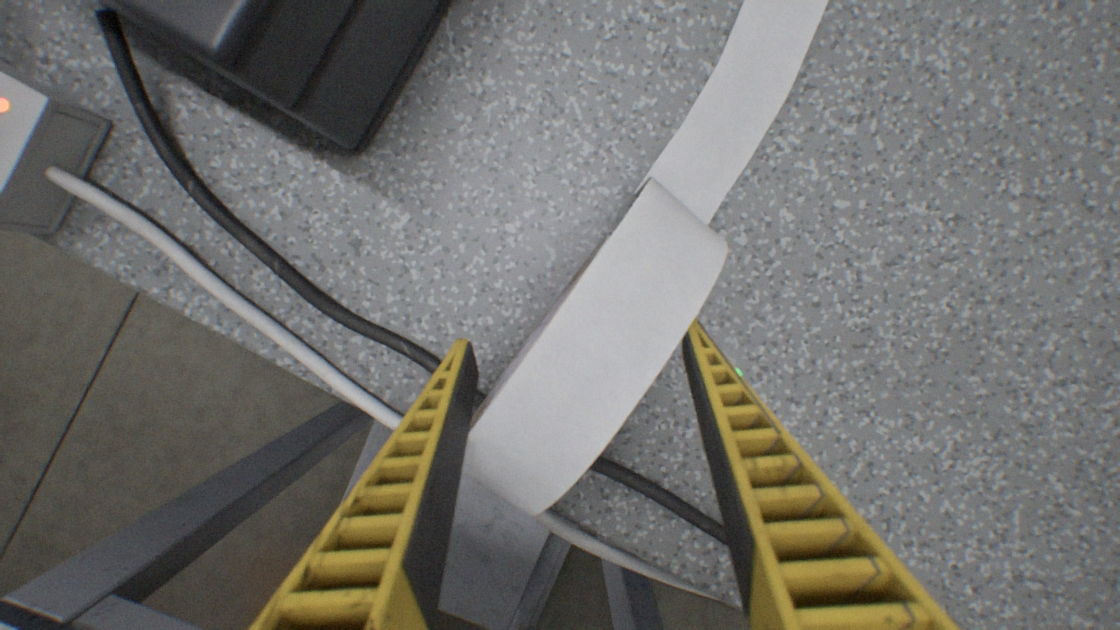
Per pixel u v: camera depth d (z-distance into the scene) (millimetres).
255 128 272
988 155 279
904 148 278
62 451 1226
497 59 272
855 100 276
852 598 112
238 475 522
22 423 1222
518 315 278
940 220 280
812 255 279
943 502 287
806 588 111
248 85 174
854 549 119
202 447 1231
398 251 276
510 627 1108
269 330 268
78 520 1234
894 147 278
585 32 272
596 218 277
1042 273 282
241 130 272
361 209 275
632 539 285
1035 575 289
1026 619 290
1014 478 287
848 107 276
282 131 272
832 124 277
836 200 278
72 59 269
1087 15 276
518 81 273
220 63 155
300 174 273
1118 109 279
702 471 284
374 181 274
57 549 1236
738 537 129
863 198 279
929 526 287
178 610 1247
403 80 264
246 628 1252
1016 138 278
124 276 274
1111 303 283
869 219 279
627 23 273
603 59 273
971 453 286
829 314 281
